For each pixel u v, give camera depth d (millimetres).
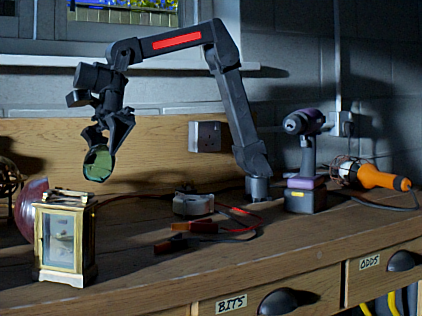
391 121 1966
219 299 836
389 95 1975
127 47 1181
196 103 1538
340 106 1796
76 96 1109
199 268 776
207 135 1432
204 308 821
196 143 1417
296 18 1760
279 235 938
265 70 1672
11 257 821
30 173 1241
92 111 1385
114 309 688
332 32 1841
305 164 1153
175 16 4702
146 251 864
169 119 1432
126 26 1640
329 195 1262
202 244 899
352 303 986
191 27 1229
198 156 1464
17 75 1303
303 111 1125
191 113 1513
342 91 1840
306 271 933
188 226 985
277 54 1704
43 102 1327
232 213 1119
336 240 897
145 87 1463
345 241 908
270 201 1223
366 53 1925
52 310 648
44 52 1487
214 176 1483
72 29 1557
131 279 733
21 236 942
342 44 1862
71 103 1118
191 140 1439
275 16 1716
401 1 2069
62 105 1350
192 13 1758
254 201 1213
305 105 1745
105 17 4385
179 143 1439
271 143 1658
